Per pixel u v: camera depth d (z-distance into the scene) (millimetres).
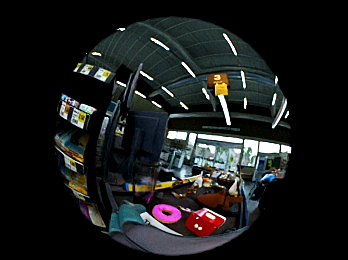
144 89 7497
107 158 304
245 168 4027
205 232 84
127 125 553
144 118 506
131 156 434
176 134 9384
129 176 419
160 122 494
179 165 5385
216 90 1187
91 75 111
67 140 92
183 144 8346
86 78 118
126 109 273
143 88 7391
